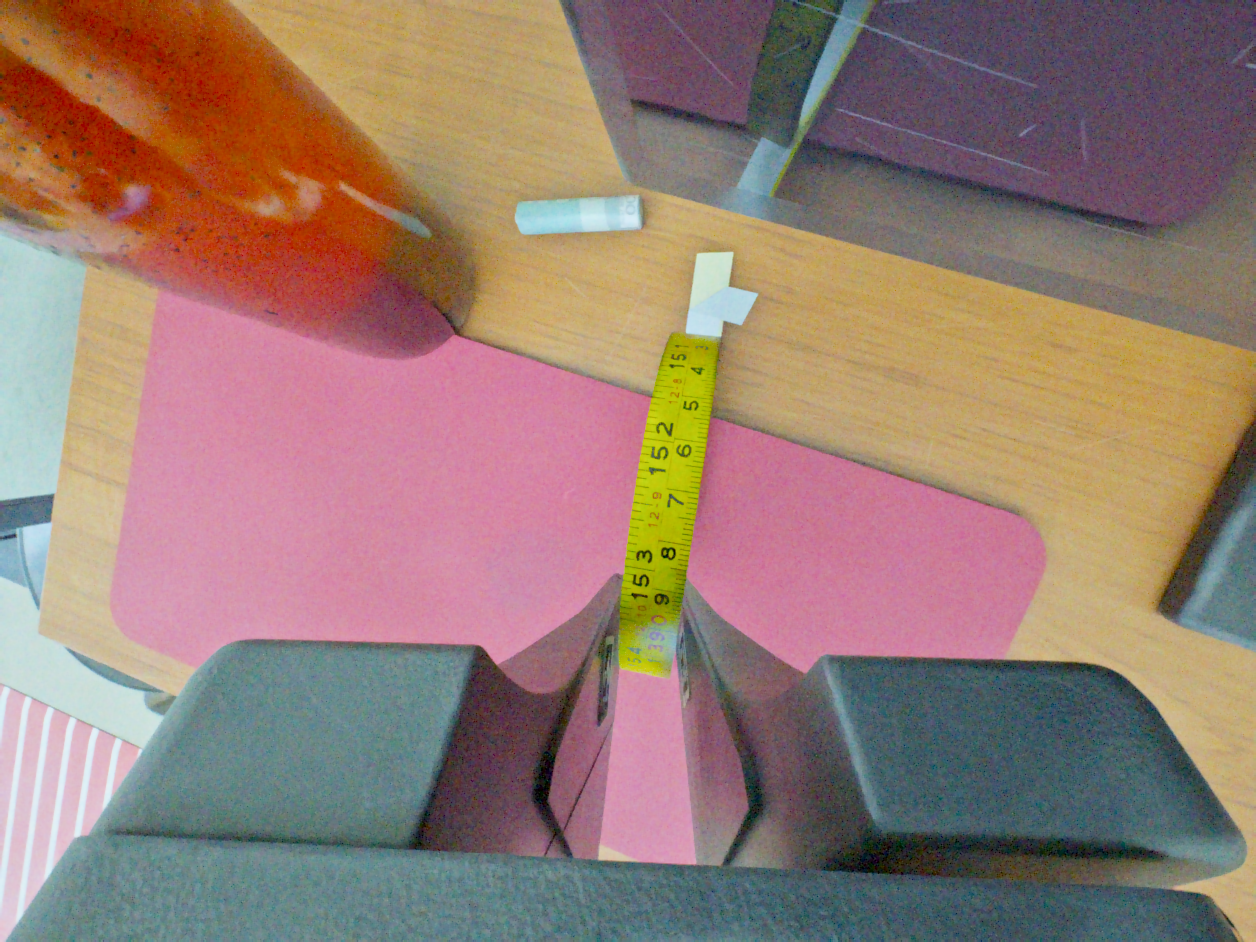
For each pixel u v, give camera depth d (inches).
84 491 9.33
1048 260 3.79
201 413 8.58
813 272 6.93
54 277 10.76
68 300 11.10
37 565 22.23
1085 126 2.42
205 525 8.82
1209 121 2.18
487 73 7.33
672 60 2.89
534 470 7.74
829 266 6.88
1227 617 6.17
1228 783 6.80
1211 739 6.78
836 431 7.11
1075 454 6.66
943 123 2.70
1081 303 4.40
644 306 7.34
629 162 4.45
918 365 6.84
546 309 7.57
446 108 7.48
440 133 7.54
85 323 8.92
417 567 8.25
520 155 7.38
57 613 9.75
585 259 7.40
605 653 3.90
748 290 7.09
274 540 8.63
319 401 8.20
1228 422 6.35
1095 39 1.98
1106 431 6.57
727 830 2.64
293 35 7.73
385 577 8.36
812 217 4.39
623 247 7.29
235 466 8.59
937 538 6.92
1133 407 6.49
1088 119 2.37
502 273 7.62
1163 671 6.78
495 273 7.64
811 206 4.13
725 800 2.67
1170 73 2.02
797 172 3.67
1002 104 2.45
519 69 7.25
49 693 37.32
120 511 9.25
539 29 7.15
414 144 7.62
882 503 6.99
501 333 7.73
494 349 7.63
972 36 2.14
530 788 2.01
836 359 7.00
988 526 6.80
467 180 7.55
